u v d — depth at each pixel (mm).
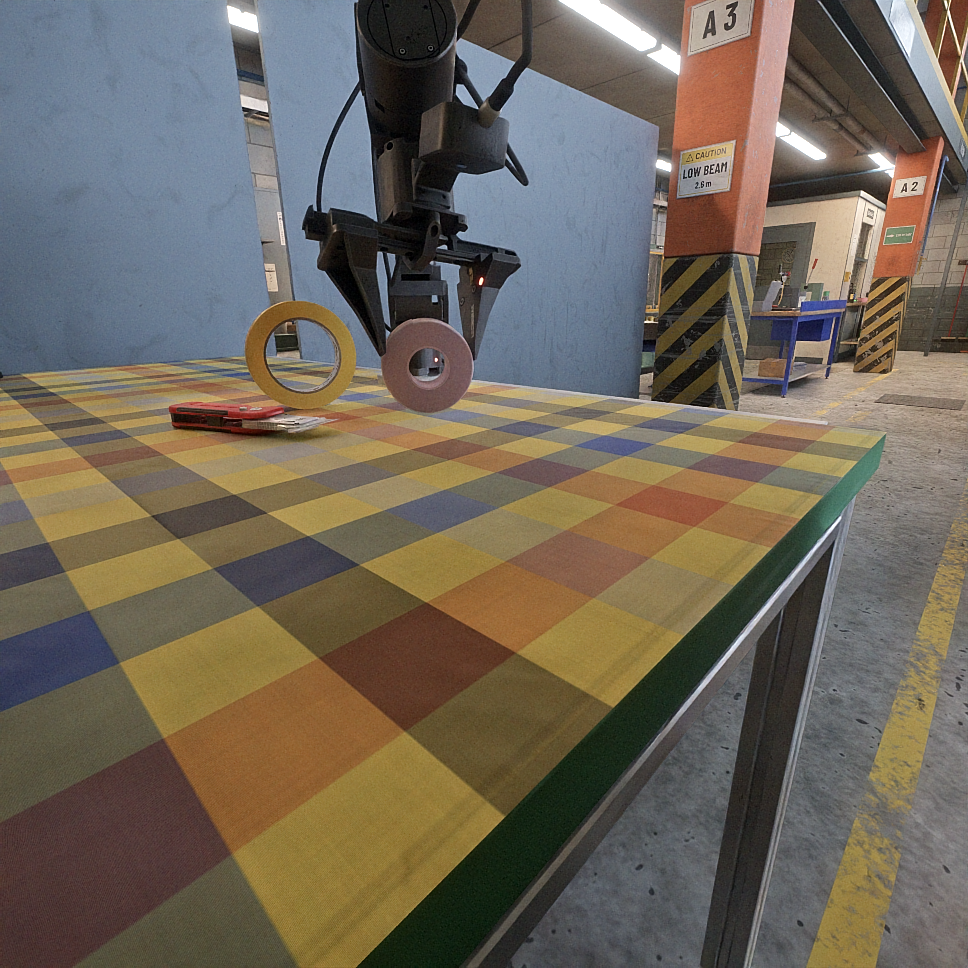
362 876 107
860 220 7952
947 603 1842
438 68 331
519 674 165
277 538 265
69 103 1162
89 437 482
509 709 151
